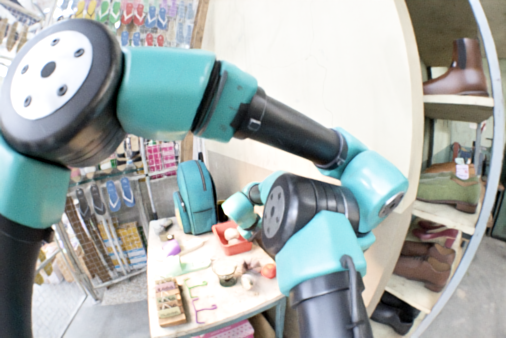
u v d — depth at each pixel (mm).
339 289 125
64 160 90
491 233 1055
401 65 246
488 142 1228
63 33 57
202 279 643
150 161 1505
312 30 414
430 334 552
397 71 258
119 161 1153
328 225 169
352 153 244
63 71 63
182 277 647
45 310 618
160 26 1198
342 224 176
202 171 931
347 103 385
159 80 107
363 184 214
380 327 527
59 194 98
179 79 114
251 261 694
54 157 76
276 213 215
